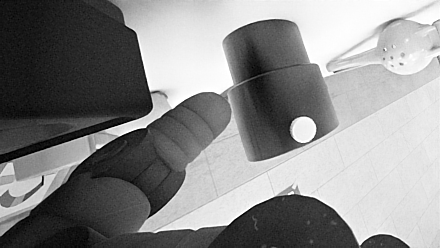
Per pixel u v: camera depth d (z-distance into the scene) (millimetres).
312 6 112
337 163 1192
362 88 1512
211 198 794
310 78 108
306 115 99
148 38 83
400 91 1790
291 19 119
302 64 107
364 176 1281
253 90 96
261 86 96
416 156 1653
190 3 73
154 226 670
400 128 1637
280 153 93
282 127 94
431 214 1552
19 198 146
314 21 135
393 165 1464
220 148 866
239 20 98
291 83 100
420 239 1404
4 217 136
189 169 780
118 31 52
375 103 1548
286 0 96
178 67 126
